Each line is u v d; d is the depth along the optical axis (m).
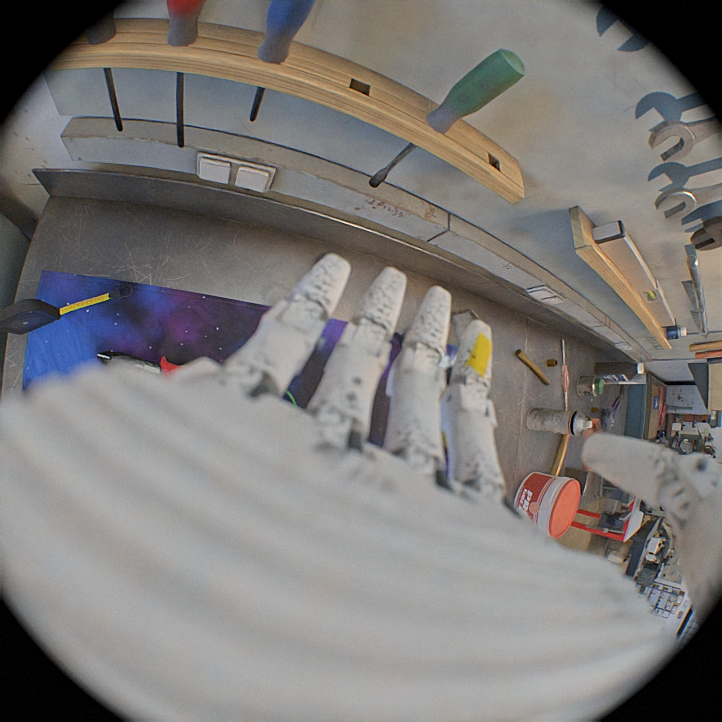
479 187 0.360
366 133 0.292
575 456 0.982
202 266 0.455
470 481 0.067
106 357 0.374
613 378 1.023
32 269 0.305
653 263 0.396
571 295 0.658
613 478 0.059
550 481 0.743
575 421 0.667
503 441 0.762
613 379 1.033
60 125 0.206
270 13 0.111
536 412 0.790
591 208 0.329
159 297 0.421
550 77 0.161
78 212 0.343
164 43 0.117
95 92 0.166
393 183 0.386
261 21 0.141
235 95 0.229
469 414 0.086
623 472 0.055
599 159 0.236
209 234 0.460
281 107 0.253
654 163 0.197
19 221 0.415
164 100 0.215
